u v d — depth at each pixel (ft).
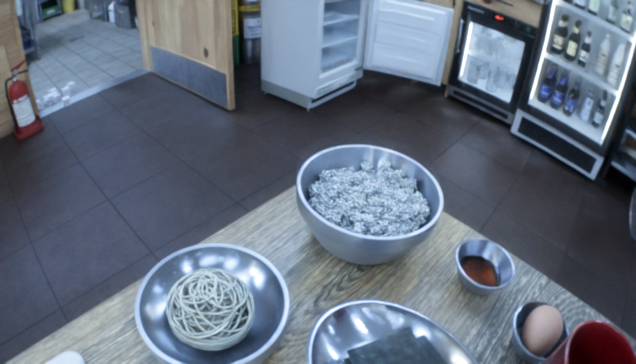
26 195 5.143
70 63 9.724
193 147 6.108
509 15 5.848
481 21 6.330
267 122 6.734
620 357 0.616
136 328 1.071
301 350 1.045
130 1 12.280
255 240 1.367
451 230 1.417
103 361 0.973
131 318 1.097
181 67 7.503
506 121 7.048
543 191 5.491
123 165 5.730
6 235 4.472
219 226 4.777
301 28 6.156
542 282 1.204
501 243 4.600
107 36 11.644
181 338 1.009
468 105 7.734
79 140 6.330
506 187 5.530
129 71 8.798
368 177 1.387
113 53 10.049
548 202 5.275
